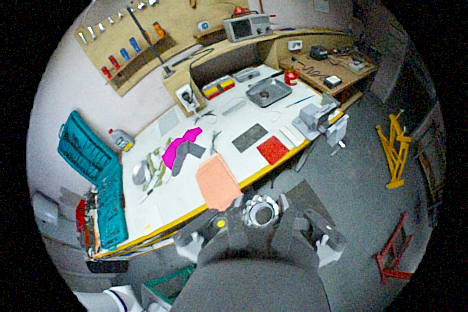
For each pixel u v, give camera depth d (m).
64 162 0.391
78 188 0.635
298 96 0.605
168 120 0.762
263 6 0.465
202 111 0.709
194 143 0.612
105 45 0.236
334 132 0.368
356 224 0.872
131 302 0.192
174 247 1.221
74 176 0.543
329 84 0.566
